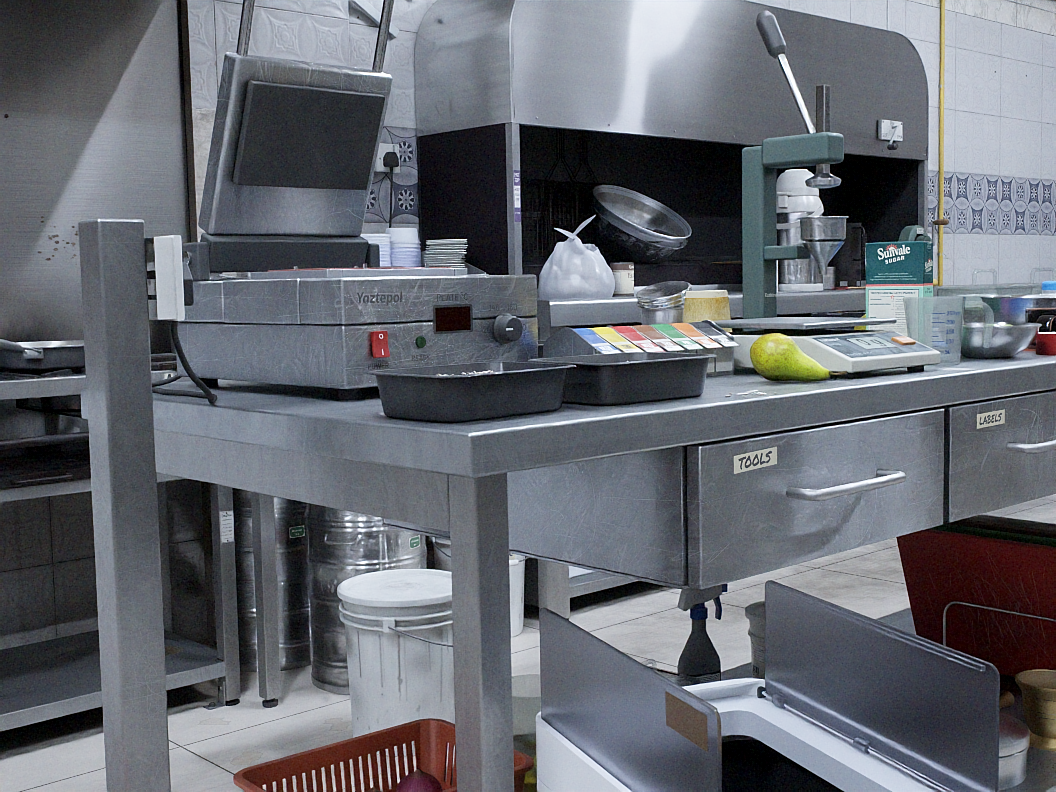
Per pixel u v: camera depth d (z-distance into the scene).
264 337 1.541
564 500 1.471
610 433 1.232
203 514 3.660
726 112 4.426
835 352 1.613
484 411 1.213
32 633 3.352
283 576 3.385
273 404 1.423
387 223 4.049
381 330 1.460
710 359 1.683
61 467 3.030
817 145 1.954
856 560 4.580
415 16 4.082
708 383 1.585
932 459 1.636
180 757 2.792
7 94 3.236
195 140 3.559
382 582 2.910
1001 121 6.628
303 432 1.308
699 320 1.892
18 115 3.257
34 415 3.327
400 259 3.882
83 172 3.378
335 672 3.200
